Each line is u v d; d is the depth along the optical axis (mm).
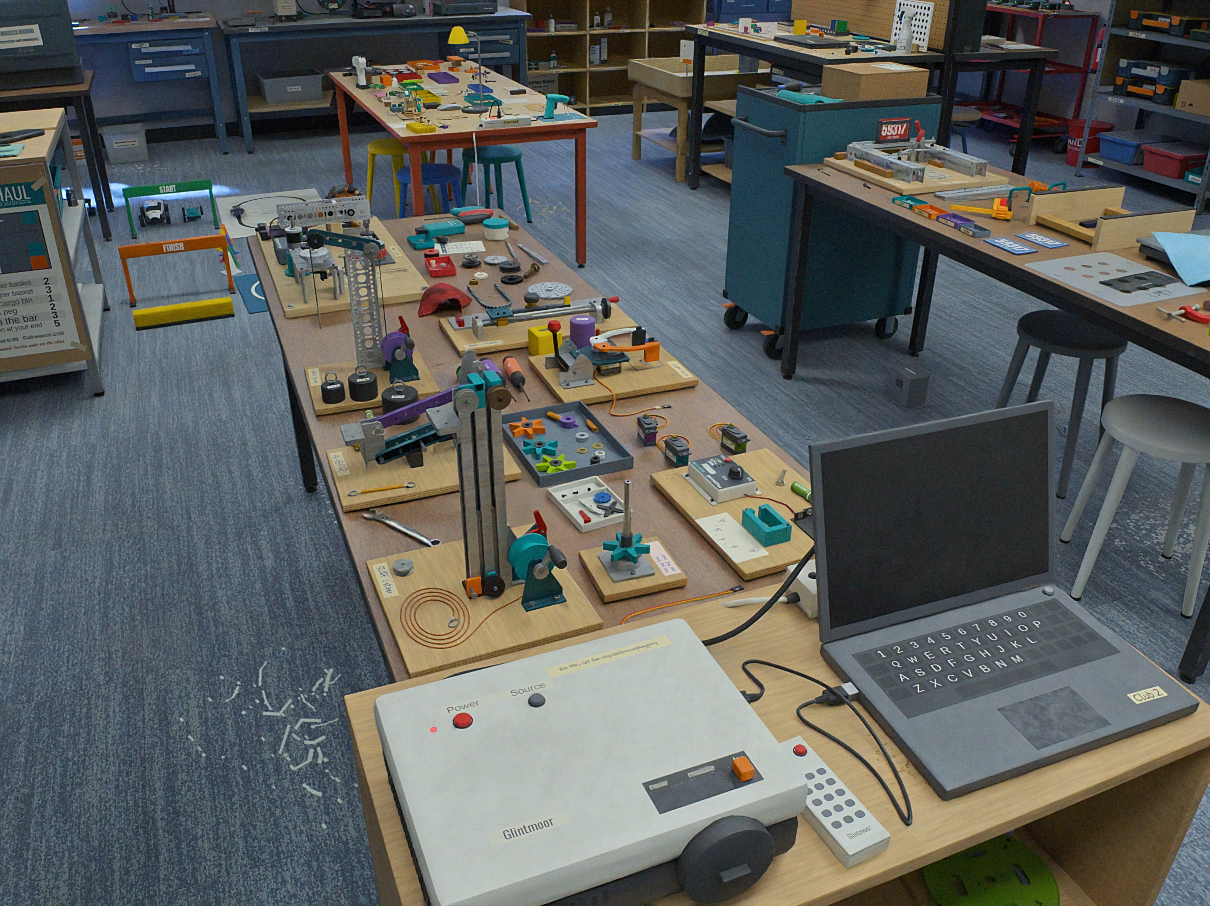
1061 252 2469
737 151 3634
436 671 1103
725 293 3914
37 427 3201
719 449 1568
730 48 5142
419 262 2353
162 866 1745
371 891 1710
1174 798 1024
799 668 1035
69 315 3240
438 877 696
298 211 2373
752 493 1415
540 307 2014
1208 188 5473
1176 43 5447
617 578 1238
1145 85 5849
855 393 3456
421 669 1095
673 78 5727
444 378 1790
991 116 6833
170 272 4531
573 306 1981
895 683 990
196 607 2395
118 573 2511
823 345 3823
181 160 6487
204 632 2313
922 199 2889
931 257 3540
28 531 2673
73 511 2763
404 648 1125
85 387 3465
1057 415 3322
